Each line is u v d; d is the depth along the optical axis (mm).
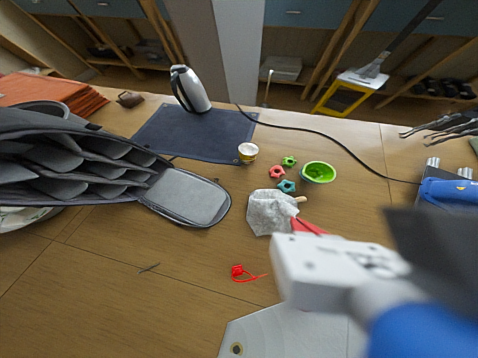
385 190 415
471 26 755
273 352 263
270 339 271
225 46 653
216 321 285
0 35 1115
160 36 1181
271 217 323
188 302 301
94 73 1867
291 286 79
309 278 79
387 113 1410
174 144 518
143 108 626
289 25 917
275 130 544
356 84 934
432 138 506
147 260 340
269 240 356
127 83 1777
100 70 1915
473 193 313
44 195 252
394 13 769
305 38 1269
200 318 288
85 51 1724
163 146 514
